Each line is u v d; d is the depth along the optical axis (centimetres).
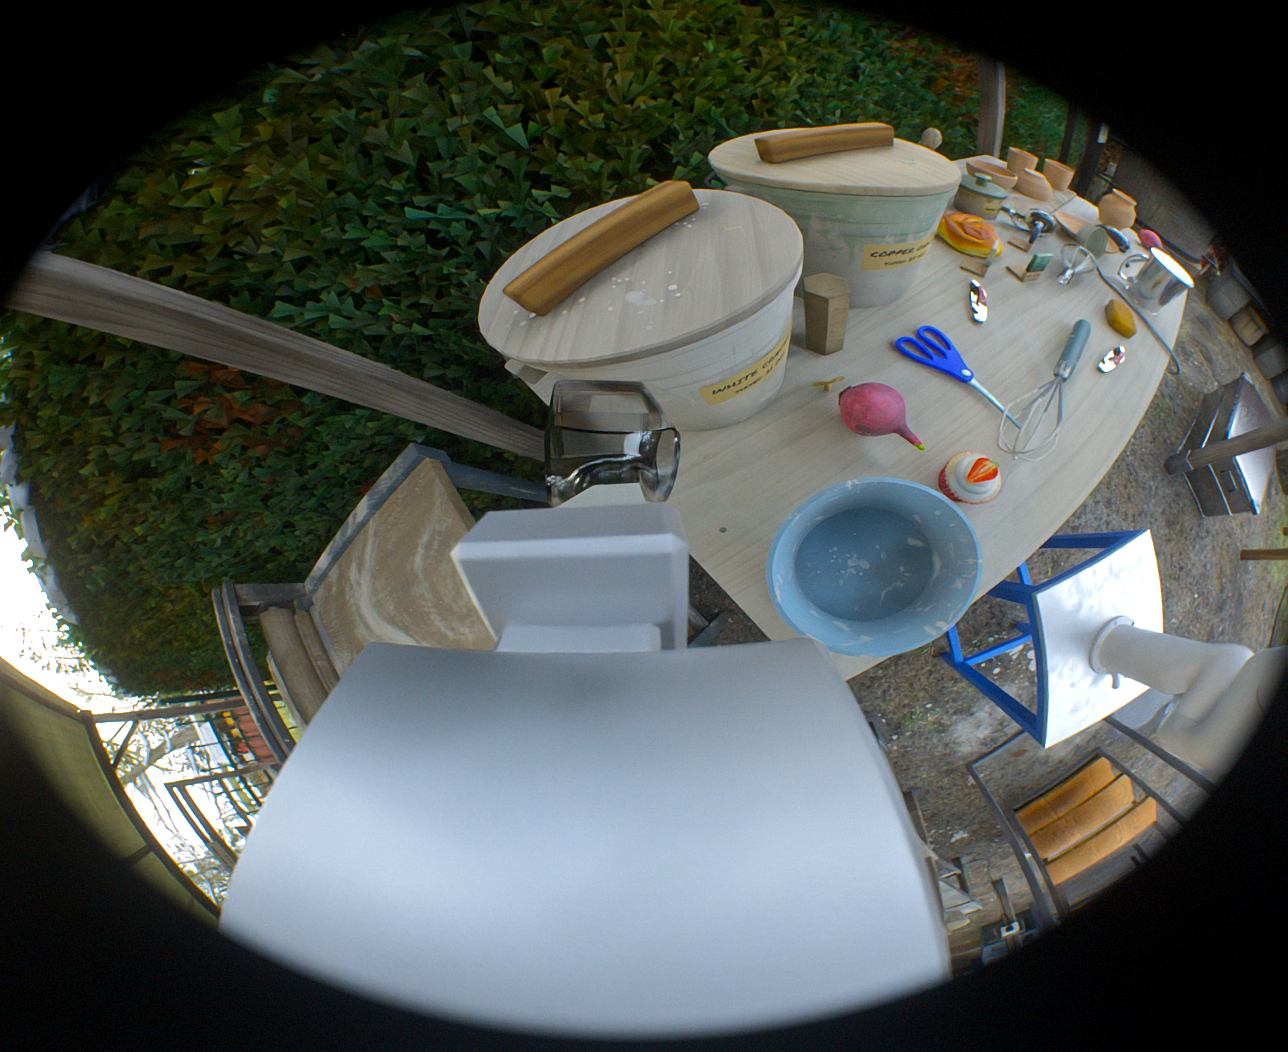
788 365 40.4
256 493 59.9
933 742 75.9
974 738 69.5
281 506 67.7
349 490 79.8
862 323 37.0
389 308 44.3
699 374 25.7
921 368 33.9
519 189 34.1
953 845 50.4
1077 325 21.3
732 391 30.8
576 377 27.1
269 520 65.0
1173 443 42.6
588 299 21.9
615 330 20.6
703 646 80.7
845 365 37.7
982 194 20.3
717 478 42.3
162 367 23.7
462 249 42.8
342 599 61.5
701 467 43.1
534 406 90.2
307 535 85.8
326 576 65.3
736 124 27.9
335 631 62.5
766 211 17.7
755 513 40.1
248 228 17.1
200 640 76.3
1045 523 26.4
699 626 96.0
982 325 30.2
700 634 85.7
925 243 22.0
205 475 47.1
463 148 22.4
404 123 13.1
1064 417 25.5
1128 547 25.4
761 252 17.6
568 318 22.3
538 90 14.4
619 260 21.6
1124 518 57.8
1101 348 21.0
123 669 44.2
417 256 38.3
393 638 53.4
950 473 29.0
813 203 19.6
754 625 108.0
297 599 69.1
